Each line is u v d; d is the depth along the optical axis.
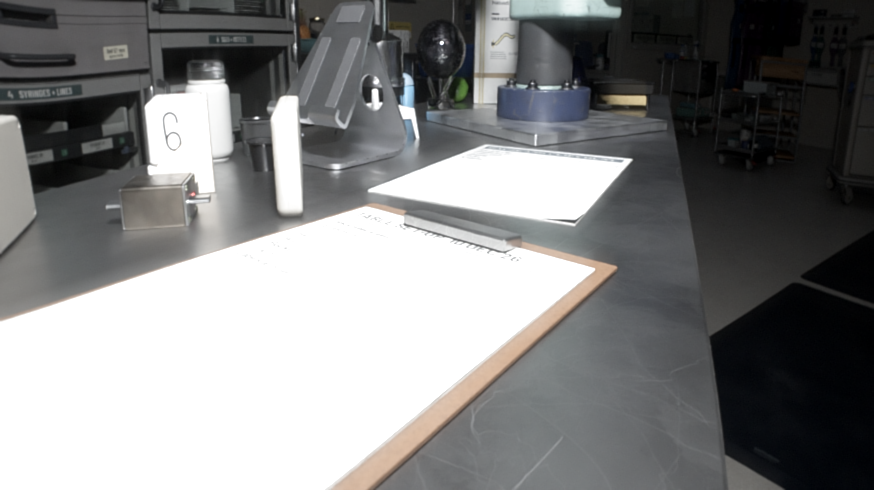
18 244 0.365
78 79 1.312
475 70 1.326
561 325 0.274
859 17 6.161
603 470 0.180
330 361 0.230
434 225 0.387
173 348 0.237
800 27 6.636
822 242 3.256
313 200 0.486
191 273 0.315
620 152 0.736
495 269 0.329
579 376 0.232
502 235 0.360
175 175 0.430
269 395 0.207
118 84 1.394
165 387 0.209
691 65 7.128
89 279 0.313
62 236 0.383
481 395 0.218
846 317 2.270
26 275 0.315
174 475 0.165
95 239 0.379
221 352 0.235
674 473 0.177
